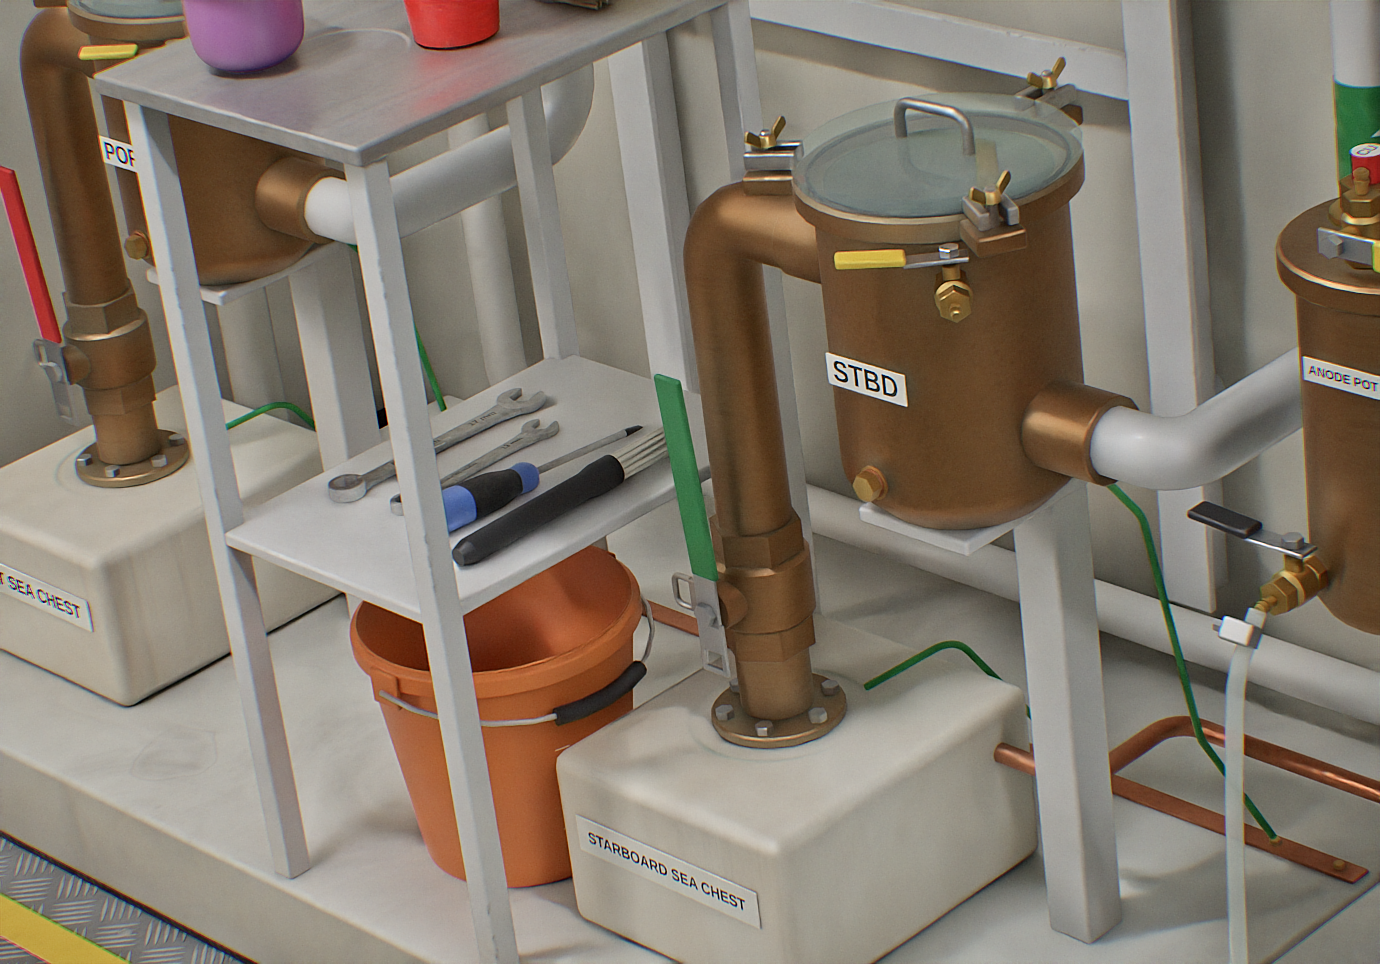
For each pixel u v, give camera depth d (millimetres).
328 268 3222
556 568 3072
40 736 3309
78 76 3255
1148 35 2911
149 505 3348
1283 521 3083
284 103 2667
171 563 3321
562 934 2929
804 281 3391
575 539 2832
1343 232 2147
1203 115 2972
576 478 2871
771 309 2915
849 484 3458
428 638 2762
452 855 3002
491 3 2723
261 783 3019
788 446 2966
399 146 2596
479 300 3616
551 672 2887
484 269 3597
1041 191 2460
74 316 3340
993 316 2486
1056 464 2515
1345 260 2179
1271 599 2250
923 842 2838
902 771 2803
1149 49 2916
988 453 2526
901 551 3316
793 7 3200
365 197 2601
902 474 2546
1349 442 2209
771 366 2750
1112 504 3220
